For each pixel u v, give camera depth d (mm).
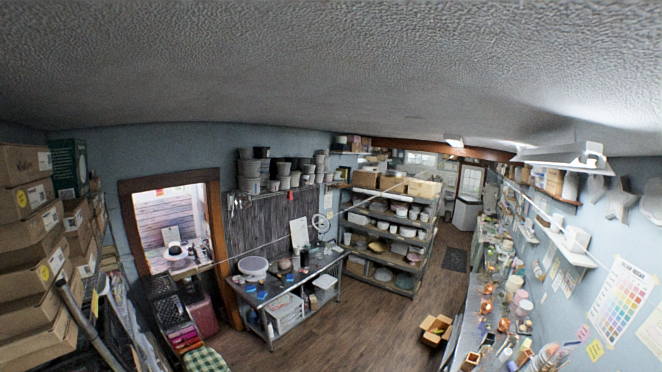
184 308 1169
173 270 1655
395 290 3103
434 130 1675
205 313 1845
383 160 7054
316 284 2669
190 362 972
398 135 2794
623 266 325
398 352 1944
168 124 1290
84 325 178
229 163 1860
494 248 2635
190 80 499
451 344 1655
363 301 2972
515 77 303
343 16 253
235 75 530
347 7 226
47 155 176
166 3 138
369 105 987
